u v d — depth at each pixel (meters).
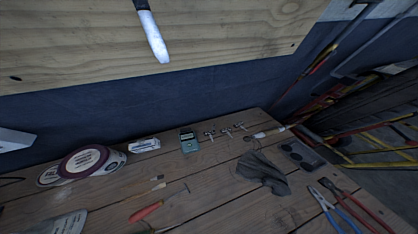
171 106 0.389
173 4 0.156
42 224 0.235
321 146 1.334
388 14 0.346
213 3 0.169
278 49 0.295
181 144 0.441
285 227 0.295
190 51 0.222
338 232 0.288
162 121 0.457
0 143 0.243
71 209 0.320
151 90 0.299
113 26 0.155
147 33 0.150
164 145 0.463
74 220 0.279
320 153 1.273
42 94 0.219
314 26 0.293
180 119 0.493
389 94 0.322
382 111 0.335
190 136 0.462
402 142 1.377
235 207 0.323
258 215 0.311
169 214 0.313
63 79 0.191
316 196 0.332
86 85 0.232
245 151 0.444
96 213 0.314
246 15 0.199
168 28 0.178
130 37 0.172
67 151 0.420
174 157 0.427
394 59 0.749
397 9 0.340
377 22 0.362
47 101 0.234
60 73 0.182
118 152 0.397
